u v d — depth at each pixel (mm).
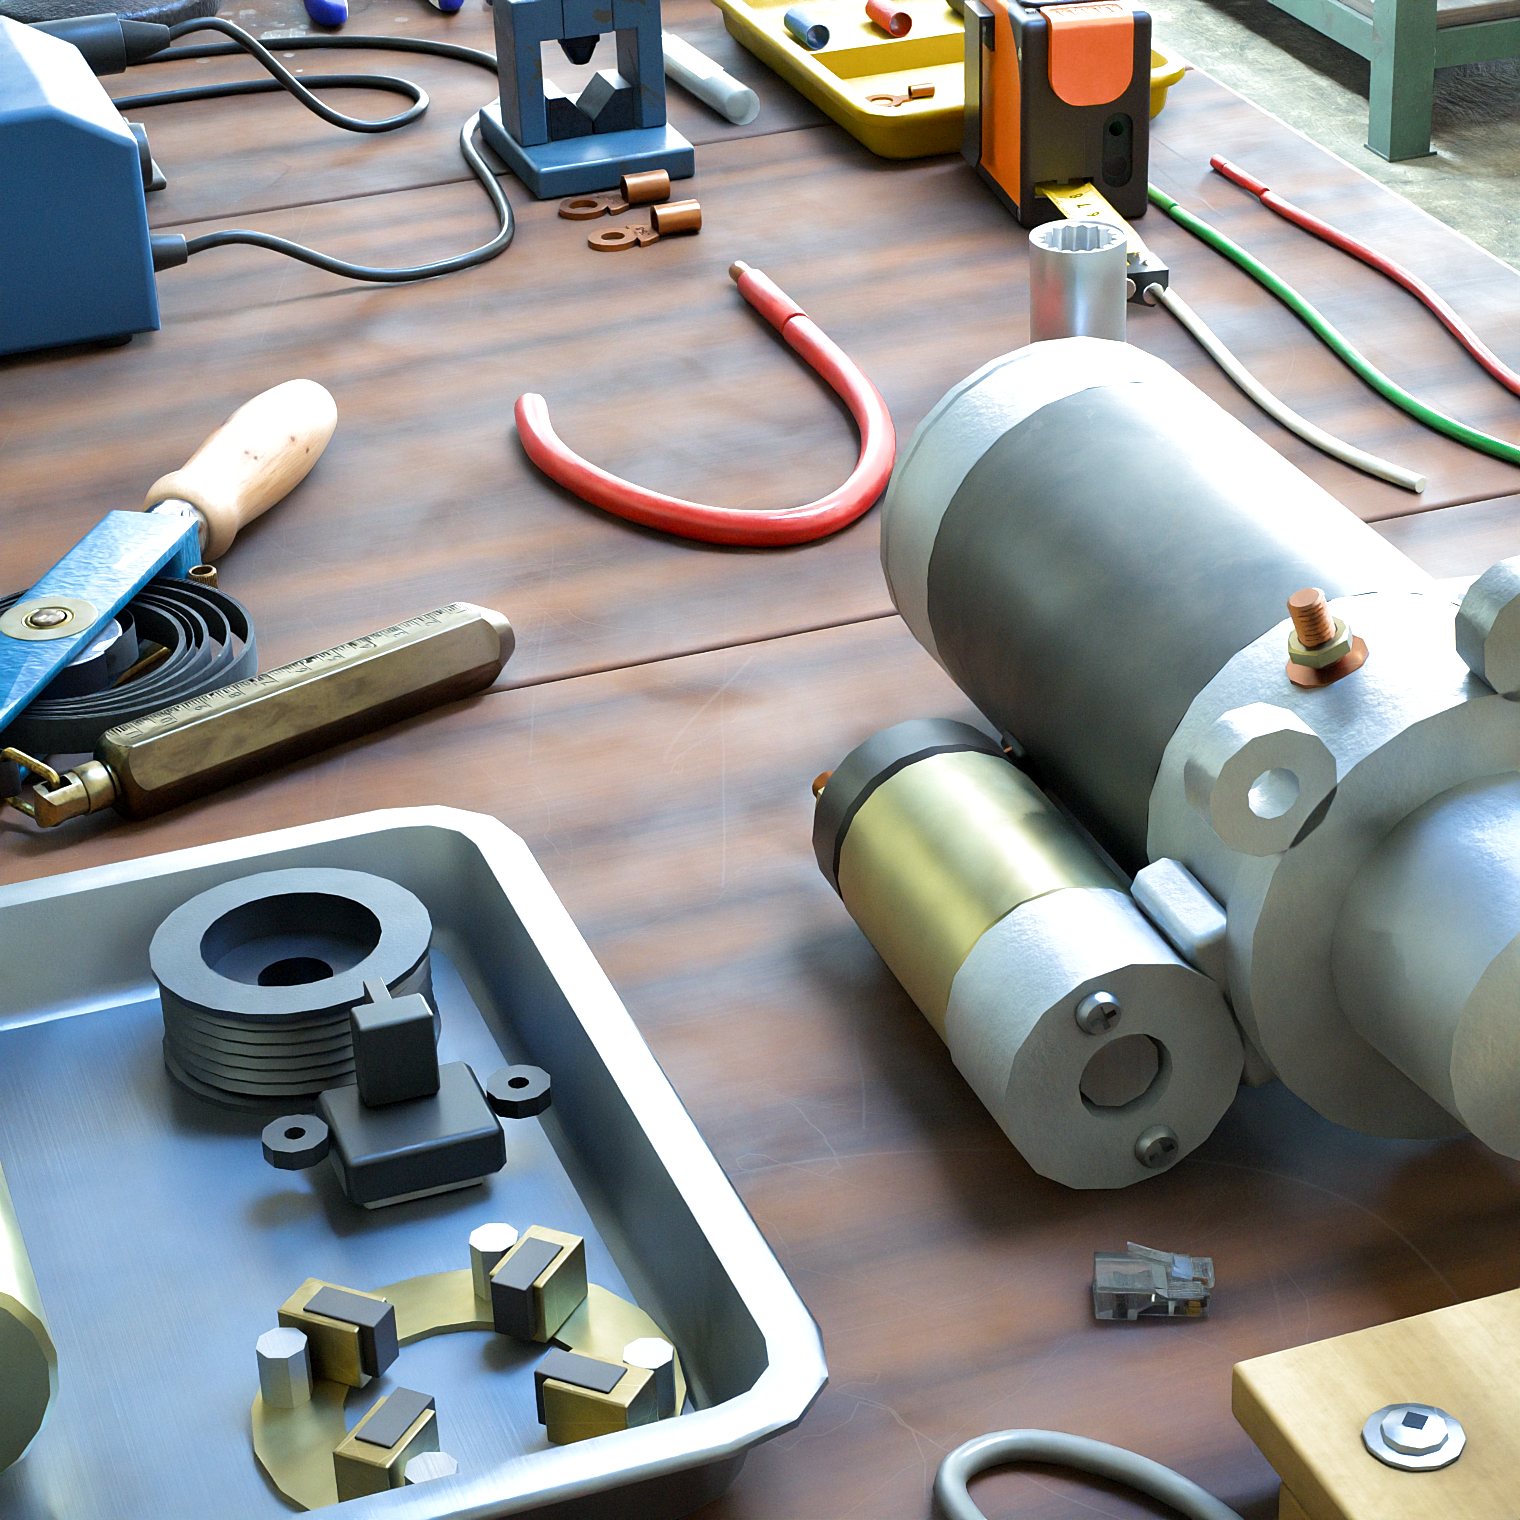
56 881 816
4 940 809
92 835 896
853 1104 778
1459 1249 723
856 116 1307
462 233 1267
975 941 751
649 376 1144
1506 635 701
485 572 1021
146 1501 665
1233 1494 661
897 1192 748
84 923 814
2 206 1145
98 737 913
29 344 1169
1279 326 1160
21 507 1074
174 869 819
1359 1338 655
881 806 801
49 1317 716
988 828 777
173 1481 670
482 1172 743
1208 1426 678
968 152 1278
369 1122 743
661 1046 801
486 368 1156
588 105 1325
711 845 879
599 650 975
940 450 882
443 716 944
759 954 834
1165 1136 740
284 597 1012
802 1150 763
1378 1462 624
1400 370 1124
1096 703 790
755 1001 816
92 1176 758
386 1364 689
